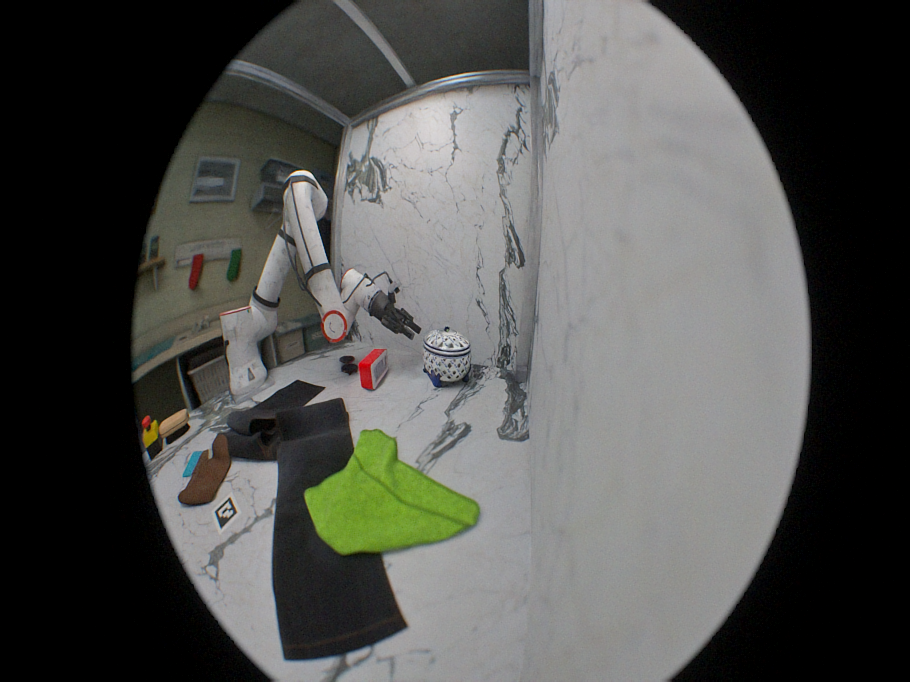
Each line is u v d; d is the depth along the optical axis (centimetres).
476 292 65.7
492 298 64.9
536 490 23.4
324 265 40.7
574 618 5.3
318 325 131.7
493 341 68.6
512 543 19.2
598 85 6.9
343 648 5.2
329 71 43.8
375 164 60.9
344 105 80.8
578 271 17.8
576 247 18.4
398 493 24.2
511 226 57.2
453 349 51.3
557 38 10.8
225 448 15.1
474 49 53.6
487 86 43.0
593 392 12.3
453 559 17.2
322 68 38.5
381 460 27.5
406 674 5.1
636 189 6.5
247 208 65.8
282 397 37.2
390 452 28.5
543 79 30.0
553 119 25.6
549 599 9.0
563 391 19.9
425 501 23.9
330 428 32.1
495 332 67.6
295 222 32.5
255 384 34.8
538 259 54.5
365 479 23.3
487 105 45.9
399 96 47.3
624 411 8.0
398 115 52.7
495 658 7.3
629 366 8.1
